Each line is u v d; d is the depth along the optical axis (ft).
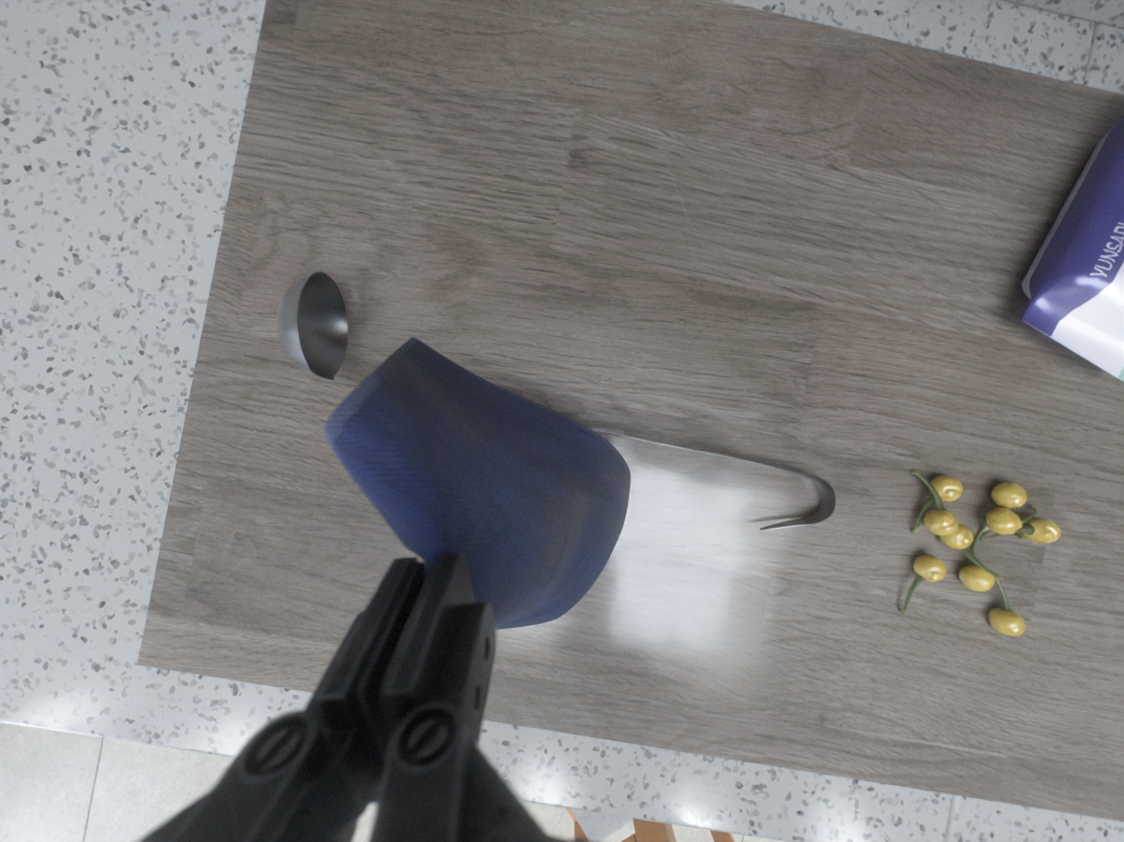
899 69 0.984
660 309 0.963
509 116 0.947
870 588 0.984
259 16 0.927
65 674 0.914
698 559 0.968
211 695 0.927
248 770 0.238
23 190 0.908
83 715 0.916
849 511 0.982
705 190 0.966
